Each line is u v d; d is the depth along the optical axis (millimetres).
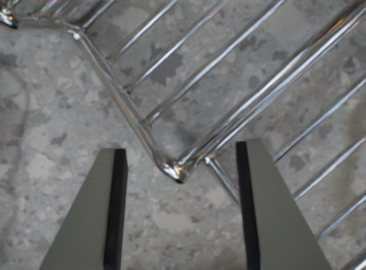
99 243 130
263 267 123
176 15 266
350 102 291
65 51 265
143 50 269
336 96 289
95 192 142
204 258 307
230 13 269
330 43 232
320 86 286
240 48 275
